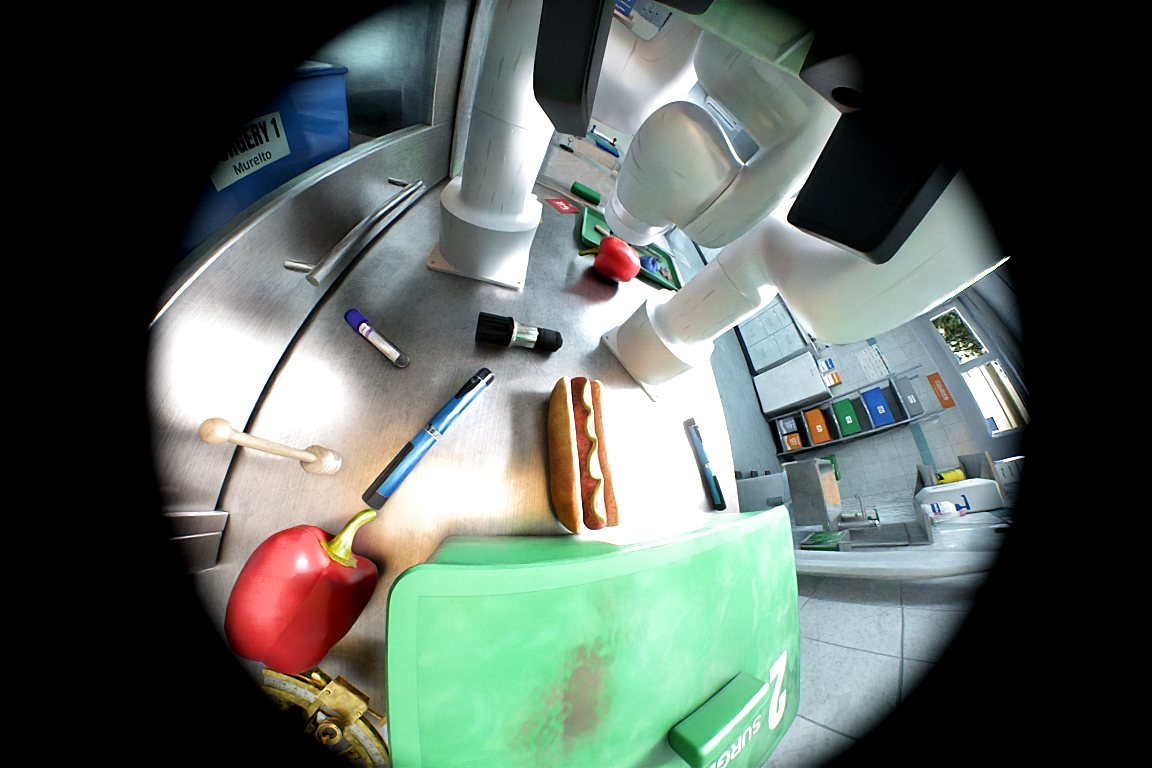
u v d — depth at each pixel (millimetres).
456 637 58
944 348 1154
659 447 296
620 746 56
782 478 1301
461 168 342
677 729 65
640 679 76
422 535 144
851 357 2027
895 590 251
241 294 75
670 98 118
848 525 694
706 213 137
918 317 1356
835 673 148
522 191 194
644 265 469
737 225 137
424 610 57
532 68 93
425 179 249
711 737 56
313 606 59
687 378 391
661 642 89
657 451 291
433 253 236
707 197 128
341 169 113
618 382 304
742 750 69
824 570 377
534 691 58
